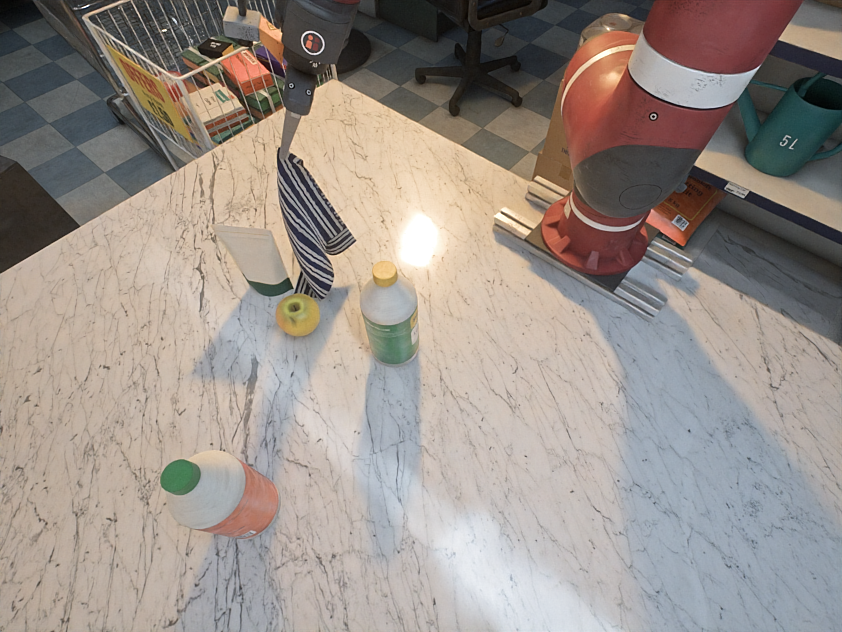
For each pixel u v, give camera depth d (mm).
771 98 1441
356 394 746
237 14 469
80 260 901
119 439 706
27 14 2970
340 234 815
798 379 760
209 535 632
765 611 584
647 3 3049
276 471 679
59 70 2606
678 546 625
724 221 1755
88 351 790
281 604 588
